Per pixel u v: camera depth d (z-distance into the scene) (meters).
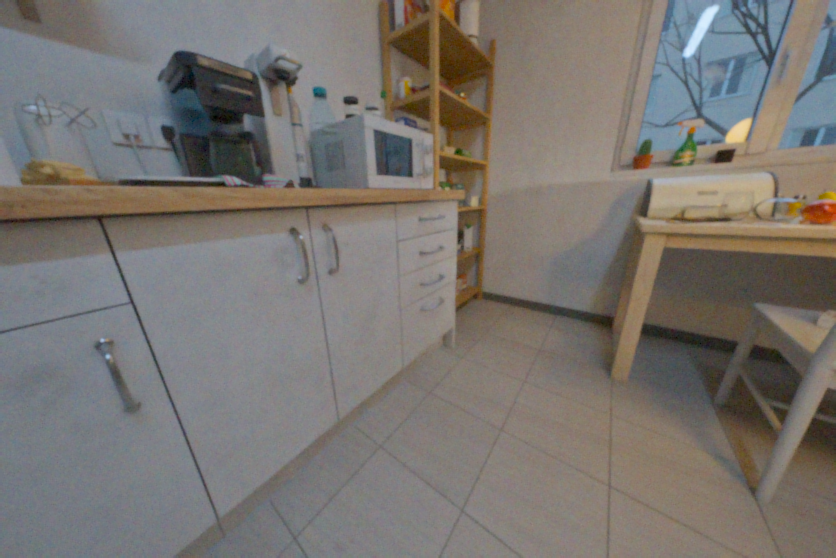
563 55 1.498
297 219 0.633
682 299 1.449
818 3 1.053
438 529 0.688
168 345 0.476
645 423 0.978
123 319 0.425
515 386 1.193
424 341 1.227
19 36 0.582
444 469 0.839
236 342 0.568
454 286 1.389
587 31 1.411
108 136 0.704
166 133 0.768
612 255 1.596
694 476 0.791
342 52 1.210
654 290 1.514
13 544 0.373
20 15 0.579
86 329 0.395
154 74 0.753
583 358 1.376
